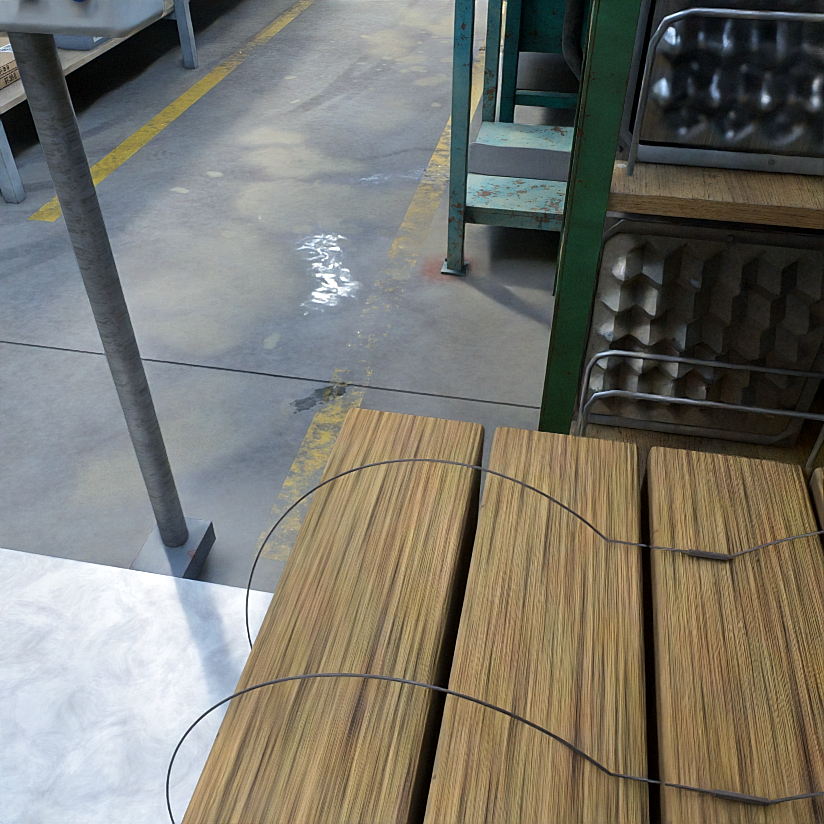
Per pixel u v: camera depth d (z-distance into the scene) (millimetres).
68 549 1222
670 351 1124
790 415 988
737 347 1099
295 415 1467
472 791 477
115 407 1484
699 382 1145
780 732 503
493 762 490
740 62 804
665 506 657
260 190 2206
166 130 2548
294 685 529
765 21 773
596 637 558
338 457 702
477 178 1904
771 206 788
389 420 740
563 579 596
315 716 512
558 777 482
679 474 685
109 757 893
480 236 2000
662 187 817
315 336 1662
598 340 1127
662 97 802
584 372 1166
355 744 498
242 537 1241
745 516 646
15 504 1295
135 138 2495
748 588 589
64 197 801
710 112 812
